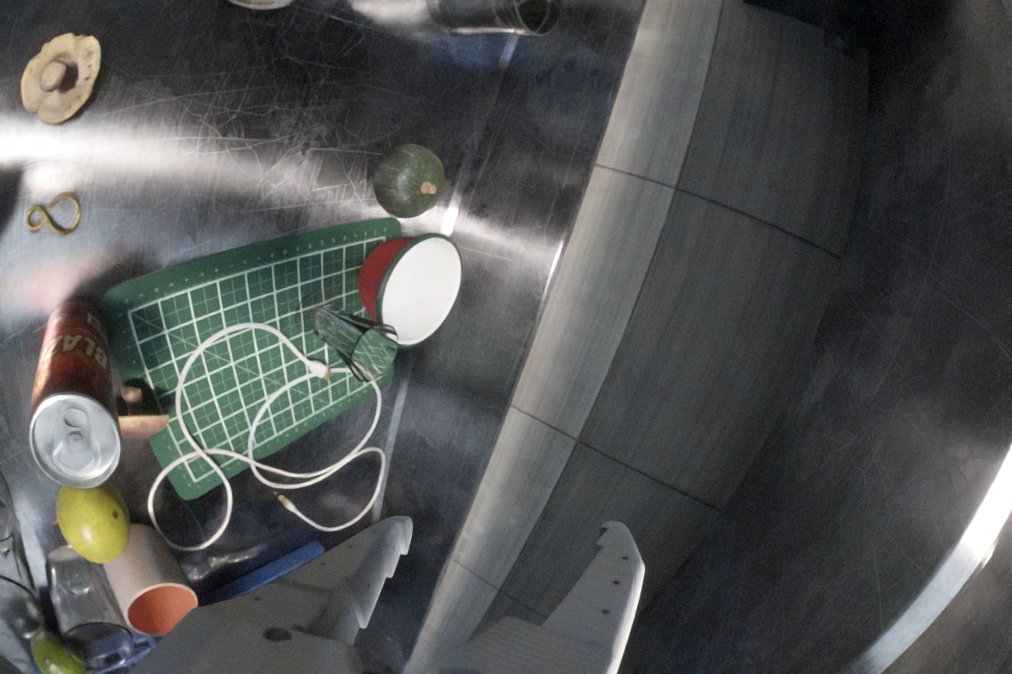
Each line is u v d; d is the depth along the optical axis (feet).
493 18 0.841
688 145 1.104
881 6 0.405
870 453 0.444
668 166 1.149
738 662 0.458
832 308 0.878
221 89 0.562
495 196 1.379
